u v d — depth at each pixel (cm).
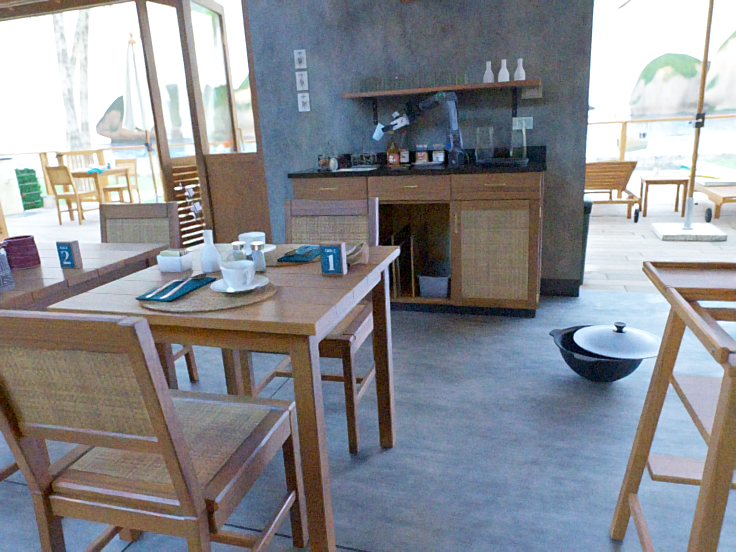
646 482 169.9
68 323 89.4
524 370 250.1
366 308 211.2
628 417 206.7
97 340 89.4
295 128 373.8
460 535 152.5
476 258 308.0
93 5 530.5
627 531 150.5
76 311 132.8
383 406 190.8
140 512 107.1
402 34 335.5
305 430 125.8
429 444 196.6
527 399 224.1
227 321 119.7
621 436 194.8
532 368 251.6
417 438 200.8
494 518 158.3
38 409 102.8
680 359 252.1
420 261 344.6
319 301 127.7
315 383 123.1
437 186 302.9
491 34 320.3
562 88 316.7
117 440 99.7
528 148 329.6
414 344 286.8
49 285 156.8
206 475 113.3
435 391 235.2
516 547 147.1
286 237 227.5
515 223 296.1
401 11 332.0
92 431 100.9
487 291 311.4
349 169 331.2
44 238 680.1
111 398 95.7
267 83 371.0
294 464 143.3
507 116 330.1
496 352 271.1
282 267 161.8
